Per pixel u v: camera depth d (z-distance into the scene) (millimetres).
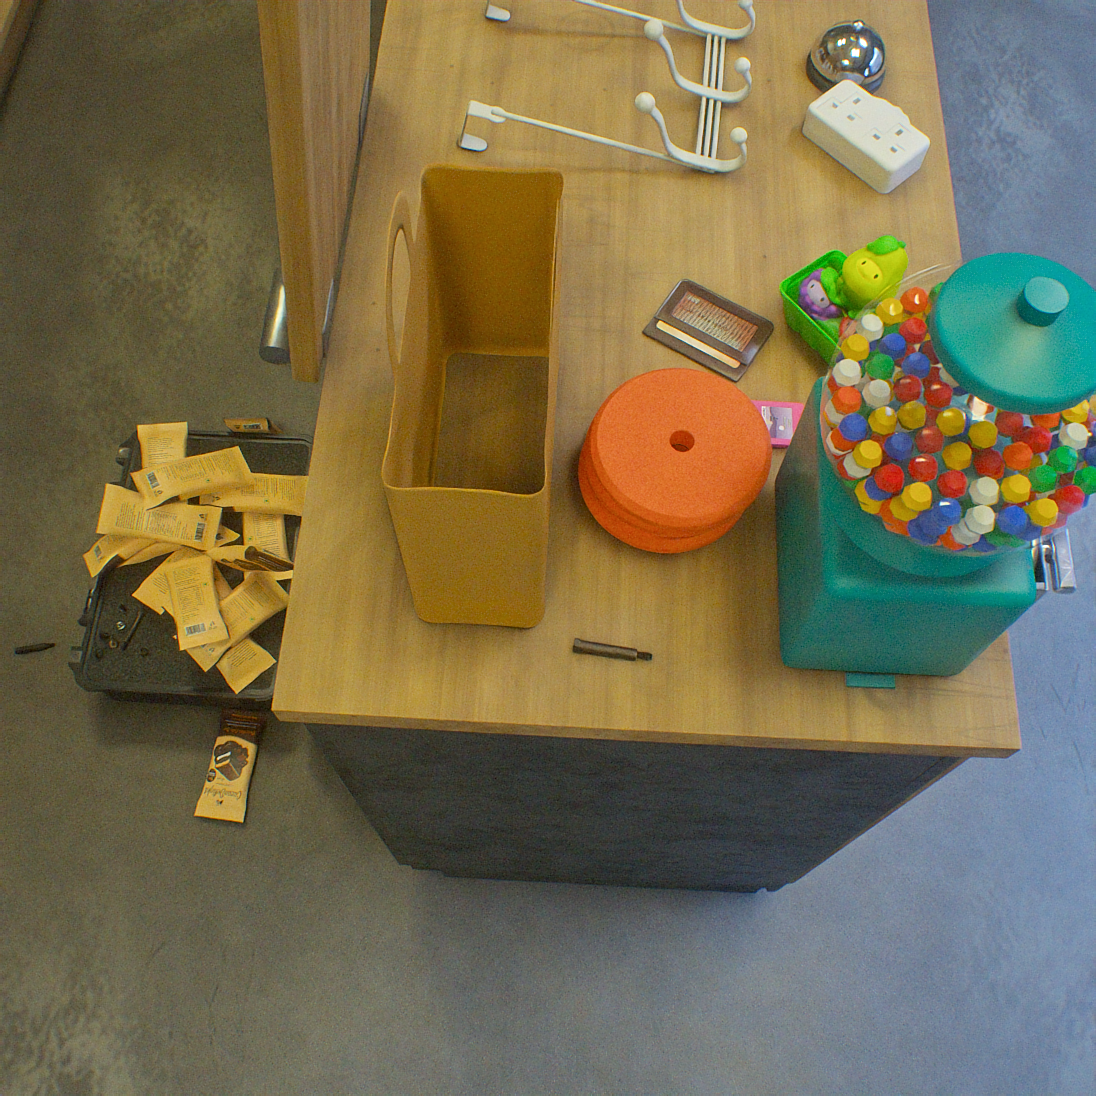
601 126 1164
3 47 2382
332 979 1679
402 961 1691
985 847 1773
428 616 918
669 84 1190
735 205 1123
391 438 741
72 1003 1657
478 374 1036
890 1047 1650
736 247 1101
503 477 993
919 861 1763
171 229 2255
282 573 1805
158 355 2130
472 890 1736
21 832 1760
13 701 1847
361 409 1019
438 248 913
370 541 965
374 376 1034
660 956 1700
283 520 1839
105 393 2094
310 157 793
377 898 1728
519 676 918
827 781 1045
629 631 935
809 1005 1673
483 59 1202
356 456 999
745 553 966
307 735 1832
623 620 939
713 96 1164
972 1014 1670
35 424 2065
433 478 989
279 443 1917
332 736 988
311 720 925
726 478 910
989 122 2409
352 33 965
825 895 1740
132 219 2264
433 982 1679
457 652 925
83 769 1803
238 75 2432
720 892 1740
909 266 1095
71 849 1750
